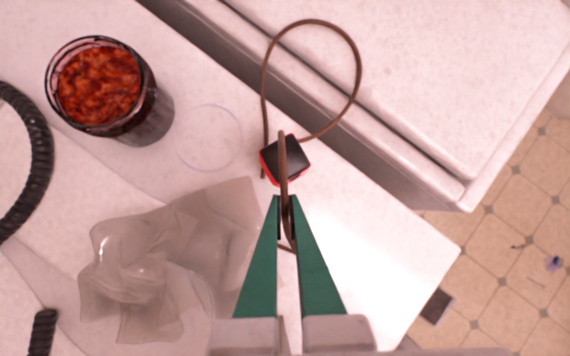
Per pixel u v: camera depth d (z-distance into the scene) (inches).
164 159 11.47
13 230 10.58
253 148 11.67
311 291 3.75
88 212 11.14
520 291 48.30
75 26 11.71
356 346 2.93
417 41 11.71
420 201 14.42
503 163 12.16
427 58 11.67
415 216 11.80
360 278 11.48
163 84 11.70
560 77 12.57
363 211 11.69
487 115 11.60
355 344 2.94
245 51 12.66
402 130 11.70
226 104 11.76
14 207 10.41
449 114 11.53
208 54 16.51
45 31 11.63
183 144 11.55
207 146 11.59
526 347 47.62
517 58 11.86
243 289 3.80
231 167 11.57
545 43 11.97
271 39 12.48
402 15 11.76
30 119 10.66
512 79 11.78
